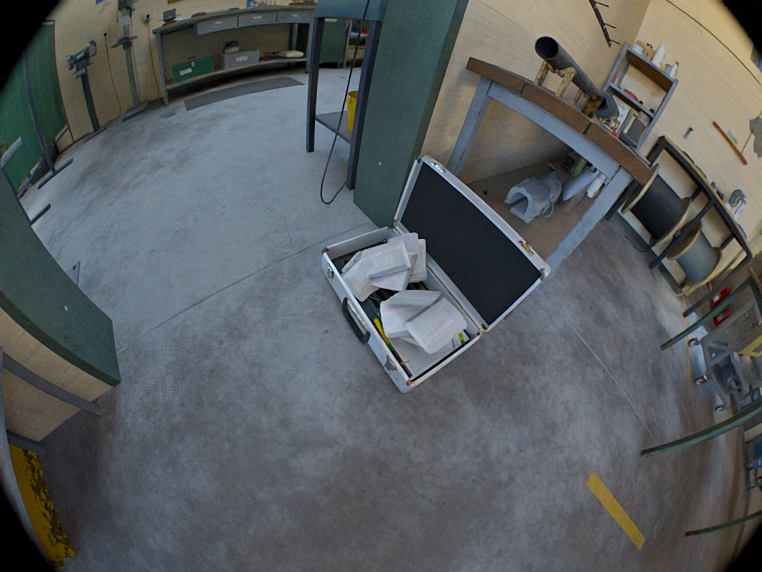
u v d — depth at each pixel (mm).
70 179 805
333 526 431
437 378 697
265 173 1061
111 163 954
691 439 397
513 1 366
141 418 431
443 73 500
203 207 876
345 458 535
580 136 423
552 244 851
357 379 653
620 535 411
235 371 588
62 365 258
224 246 794
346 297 695
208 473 425
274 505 430
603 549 388
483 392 696
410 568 390
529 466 582
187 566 247
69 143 1026
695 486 468
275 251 826
